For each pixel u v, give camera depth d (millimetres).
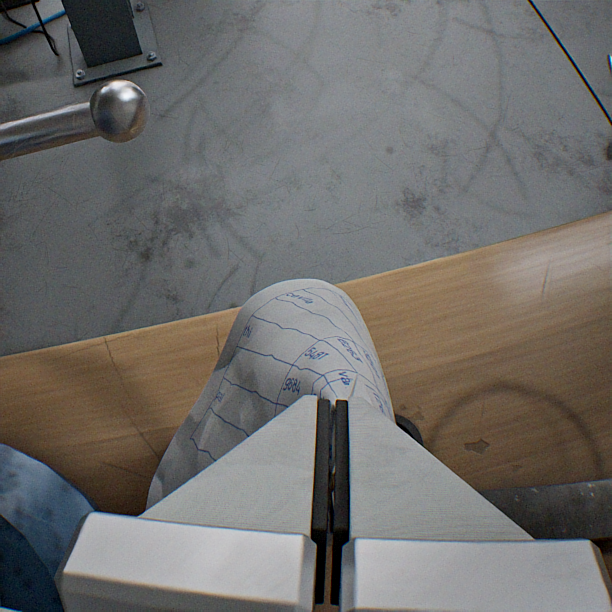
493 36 1356
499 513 67
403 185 1223
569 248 234
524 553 57
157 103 1466
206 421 151
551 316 223
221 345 249
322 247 1197
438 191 1199
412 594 56
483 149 1221
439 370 224
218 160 1350
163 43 1560
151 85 1498
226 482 81
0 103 1577
